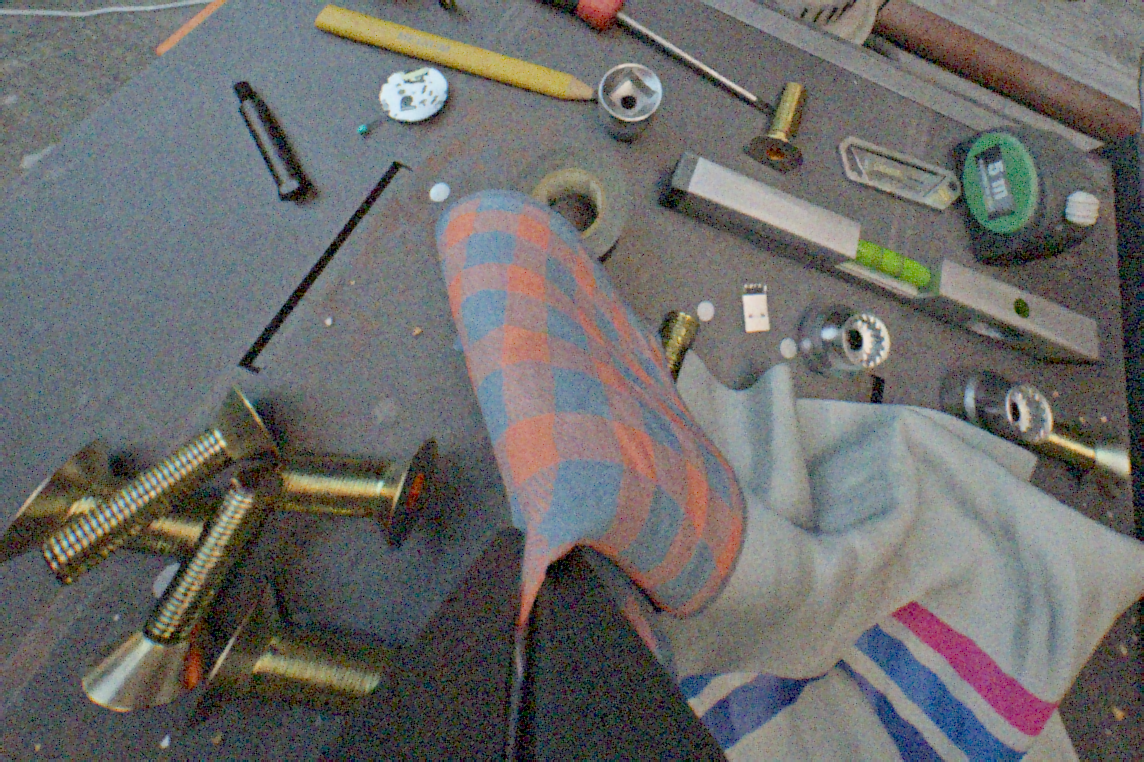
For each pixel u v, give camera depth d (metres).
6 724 0.155
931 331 0.279
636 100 0.271
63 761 0.155
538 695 0.072
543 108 0.285
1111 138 1.358
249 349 0.209
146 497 0.163
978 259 0.306
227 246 0.222
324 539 0.189
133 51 0.938
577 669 0.076
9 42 0.898
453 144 0.265
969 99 0.362
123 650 0.152
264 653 0.161
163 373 0.199
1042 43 1.537
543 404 0.118
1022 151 0.277
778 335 0.259
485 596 0.085
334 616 0.181
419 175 0.254
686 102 0.308
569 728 0.068
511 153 0.269
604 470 0.109
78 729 0.158
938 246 0.304
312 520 0.190
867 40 1.336
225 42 0.261
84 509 0.165
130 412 0.192
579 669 0.076
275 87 0.257
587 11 0.301
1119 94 1.514
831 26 0.860
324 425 0.203
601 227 0.217
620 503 0.105
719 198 0.243
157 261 0.214
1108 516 0.257
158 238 0.218
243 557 0.169
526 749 0.074
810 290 0.274
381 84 0.270
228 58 0.258
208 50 0.257
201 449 0.174
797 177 0.303
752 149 0.294
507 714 0.069
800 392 0.250
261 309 0.215
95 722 0.159
